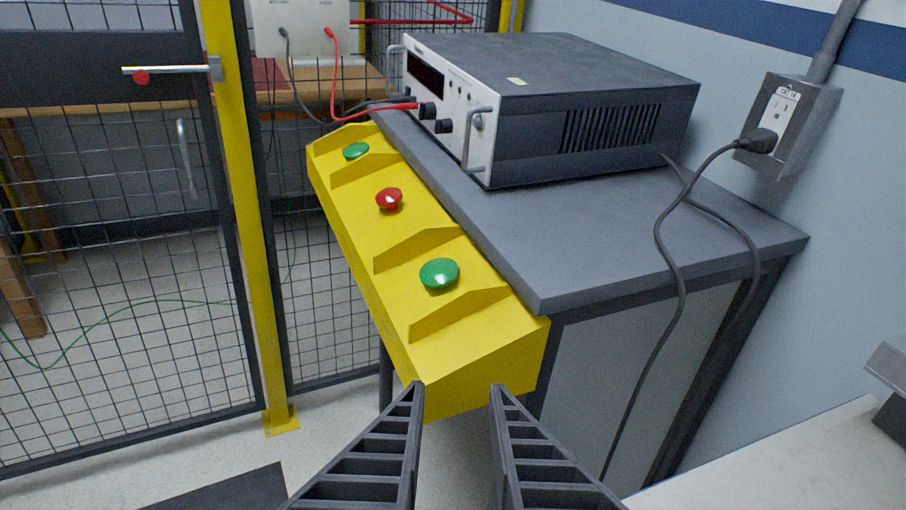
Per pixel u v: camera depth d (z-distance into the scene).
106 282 1.999
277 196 2.439
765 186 0.710
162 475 1.367
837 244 0.637
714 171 0.780
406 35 0.852
